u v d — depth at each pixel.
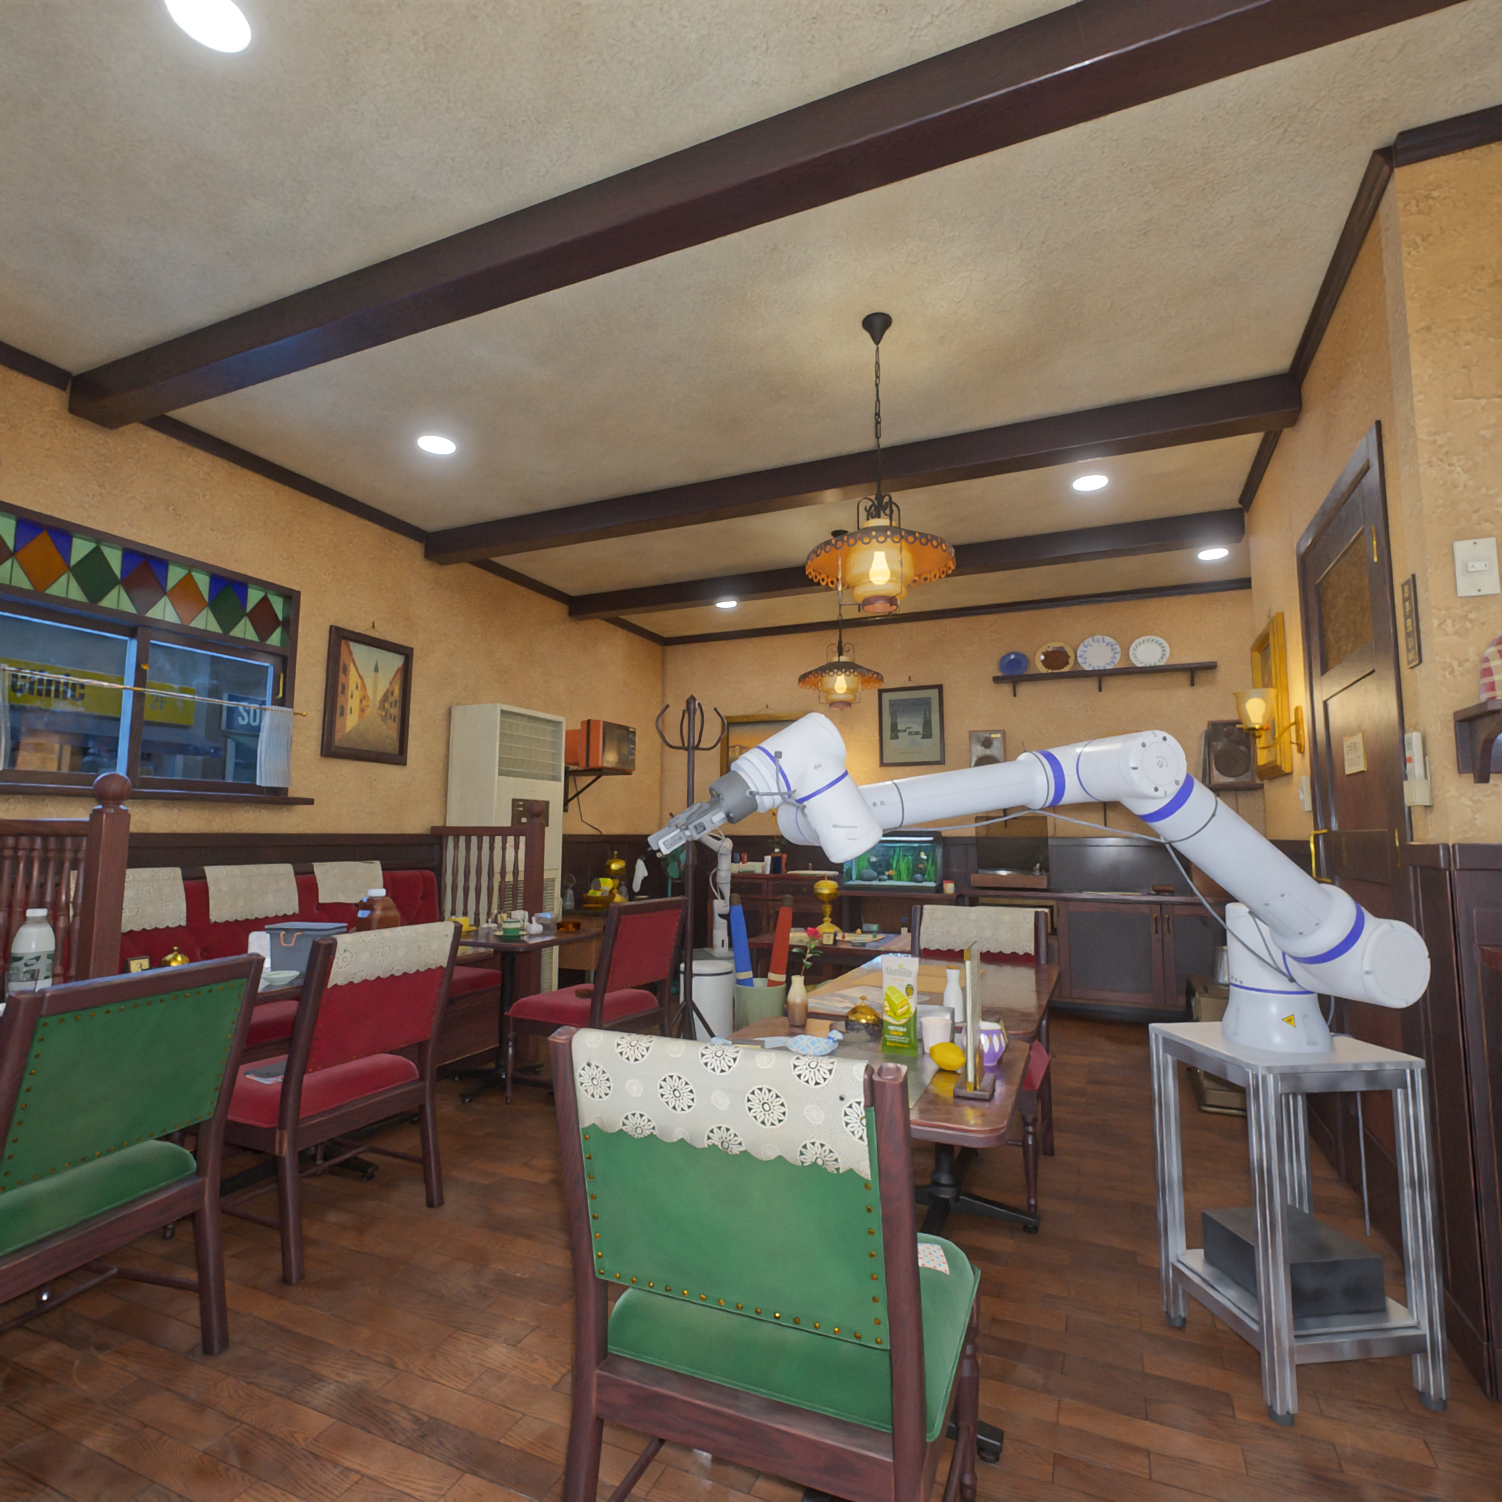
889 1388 1.021
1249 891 1.503
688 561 4.692
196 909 3.016
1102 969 4.645
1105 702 5.207
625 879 5.374
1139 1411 1.529
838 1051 1.617
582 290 2.353
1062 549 4.183
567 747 5.073
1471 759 1.663
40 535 2.772
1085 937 4.697
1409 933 1.517
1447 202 1.787
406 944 2.239
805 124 1.740
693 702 3.875
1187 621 5.063
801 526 4.148
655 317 2.474
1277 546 3.182
